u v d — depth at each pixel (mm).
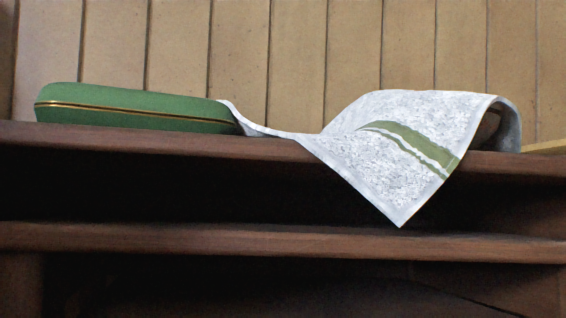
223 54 866
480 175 420
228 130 443
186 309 411
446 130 397
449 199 709
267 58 879
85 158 411
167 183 695
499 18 959
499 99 431
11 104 805
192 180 690
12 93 806
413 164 372
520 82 958
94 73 828
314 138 370
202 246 342
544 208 521
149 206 688
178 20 857
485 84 946
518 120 483
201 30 862
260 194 715
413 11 930
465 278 567
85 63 826
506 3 964
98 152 357
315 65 892
